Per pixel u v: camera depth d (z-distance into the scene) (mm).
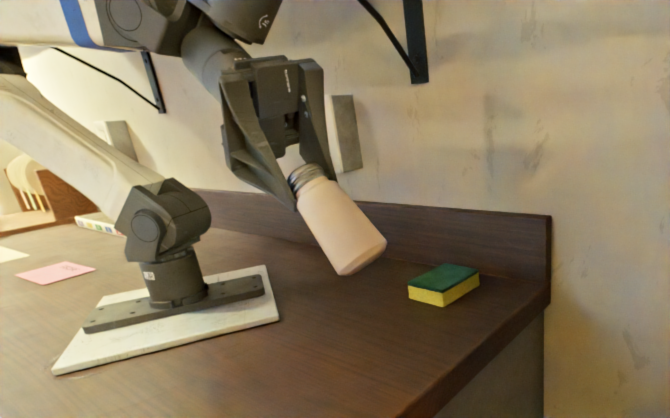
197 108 929
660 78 439
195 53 431
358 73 653
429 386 383
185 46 438
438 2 544
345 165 681
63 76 1265
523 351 567
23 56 1388
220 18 415
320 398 377
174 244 508
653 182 475
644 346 545
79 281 726
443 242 645
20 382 438
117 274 747
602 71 466
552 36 483
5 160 1354
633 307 536
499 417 536
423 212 647
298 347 464
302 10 673
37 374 450
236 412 367
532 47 499
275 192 423
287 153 810
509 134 550
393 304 549
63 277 745
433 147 622
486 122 562
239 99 372
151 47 421
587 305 570
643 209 490
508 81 528
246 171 434
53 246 972
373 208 704
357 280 638
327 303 567
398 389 381
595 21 454
